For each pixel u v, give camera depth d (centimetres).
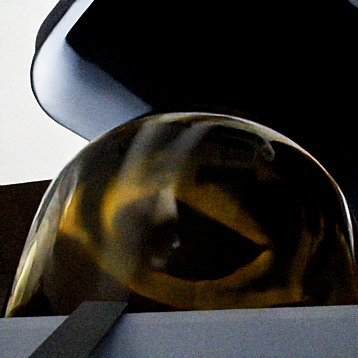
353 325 12.6
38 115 58.8
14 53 55.8
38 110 58.6
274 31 57.3
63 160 61.3
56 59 41.8
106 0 50.7
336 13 57.2
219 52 57.1
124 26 50.0
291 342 12.3
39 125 59.3
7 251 163.5
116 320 13.0
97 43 46.5
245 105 54.0
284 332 12.5
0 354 12.2
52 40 40.0
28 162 61.0
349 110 53.2
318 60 56.9
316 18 57.2
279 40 57.8
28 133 59.6
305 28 57.5
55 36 39.9
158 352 12.1
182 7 55.2
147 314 13.3
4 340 12.5
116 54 47.0
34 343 12.4
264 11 56.3
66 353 11.1
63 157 61.2
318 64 56.8
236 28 56.8
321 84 55.8
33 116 58.8
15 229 160.7
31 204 157.9
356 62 54.2
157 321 12.9
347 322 12.7
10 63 56.2
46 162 61.2
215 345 12.2
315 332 12.5
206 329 12.6
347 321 12.7
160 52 51.1
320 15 57.1
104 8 49.8
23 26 54.8
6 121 58.7
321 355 11.9
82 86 43.3
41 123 59.2
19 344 12.4
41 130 59.6
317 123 55.0
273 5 56.2
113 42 47.7
